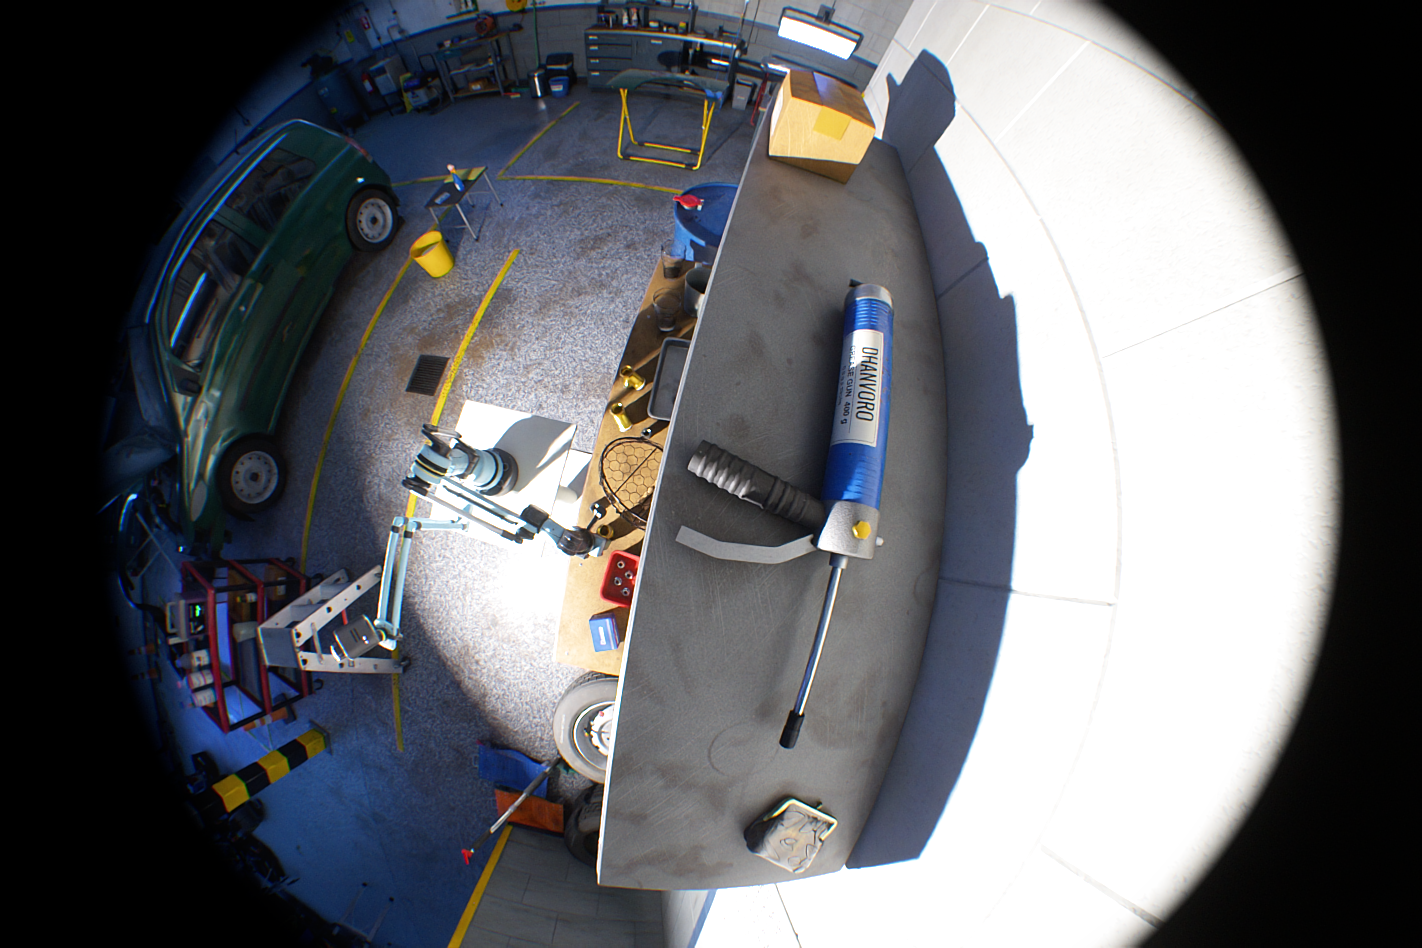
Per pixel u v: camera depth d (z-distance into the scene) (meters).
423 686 1.377
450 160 1.787
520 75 1.938
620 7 1.240
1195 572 0.076
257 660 0.680
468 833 1.219
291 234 0.703
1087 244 0.149
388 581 0.490
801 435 0.311
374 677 1.291
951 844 0.165
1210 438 0.071
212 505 0.629
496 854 0.986
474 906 0.595
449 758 1.325
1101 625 0.137
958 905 0.112
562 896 0.873
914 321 0.367
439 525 0.639
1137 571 0.119
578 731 0.943
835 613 0.295
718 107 2.481
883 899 0.184
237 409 0.750
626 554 0.884
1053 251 0.190
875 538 0.255
